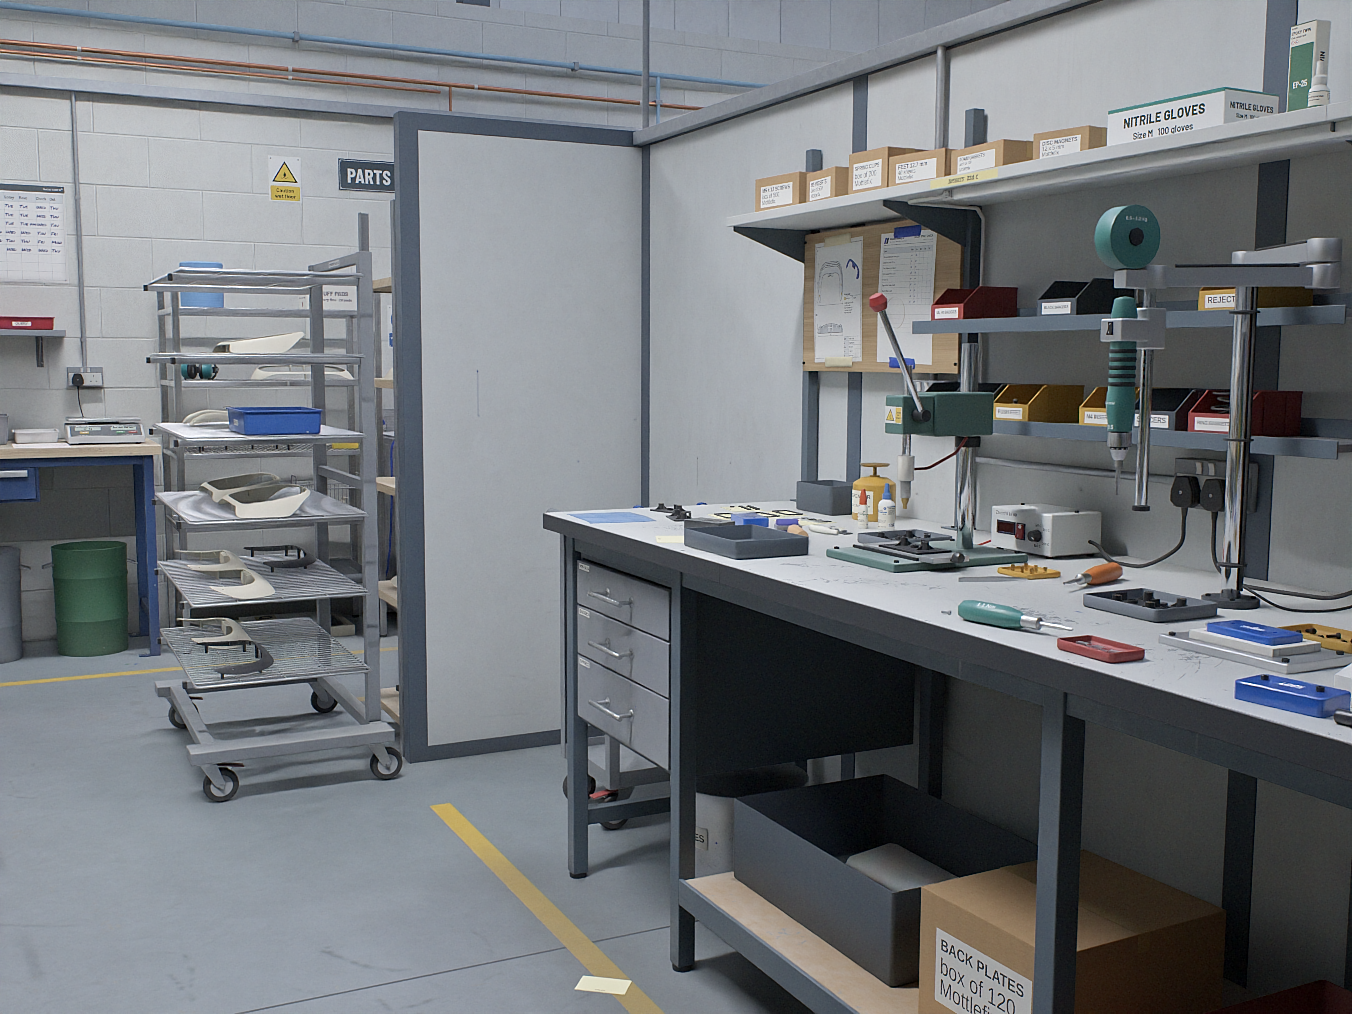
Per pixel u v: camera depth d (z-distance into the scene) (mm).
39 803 3879
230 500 4040
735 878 2815
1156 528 2522
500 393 4286
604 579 3084
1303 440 2016
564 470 4409
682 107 7216
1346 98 2132
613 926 3056
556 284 4333
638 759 3825
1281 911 2311
